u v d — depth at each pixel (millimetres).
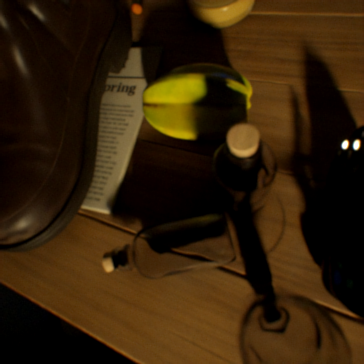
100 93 267
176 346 189
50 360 981
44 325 1126
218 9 266
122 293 212
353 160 187
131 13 339
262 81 251
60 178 221
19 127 214
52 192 216
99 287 219
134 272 216
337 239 162
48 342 1105
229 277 196
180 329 192
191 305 196
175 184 235
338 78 231
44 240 220
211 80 189
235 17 277
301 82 239
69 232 246
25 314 1008
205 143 242
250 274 193
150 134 262
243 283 192
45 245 248
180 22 309
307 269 185
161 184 239
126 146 258
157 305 202
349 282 146
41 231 216
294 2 275
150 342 194
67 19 214
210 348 183
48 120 214
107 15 259
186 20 308
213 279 198
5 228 203
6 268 250
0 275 249
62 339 1090
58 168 220
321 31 253
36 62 204
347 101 221
